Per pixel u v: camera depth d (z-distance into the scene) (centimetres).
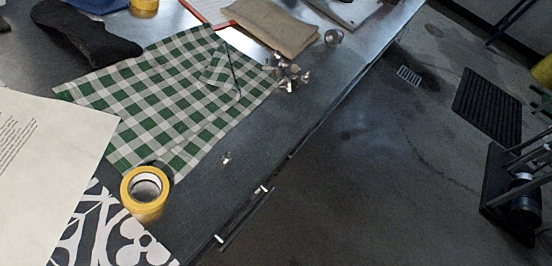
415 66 265.7
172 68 56.0
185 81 55.0
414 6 131.6
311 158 165.3
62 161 39.8
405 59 268.0
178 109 50.6
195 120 50.2
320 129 181.1
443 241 157.4
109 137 43.6
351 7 106.1
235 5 74.5
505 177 200.5
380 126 199.8
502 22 357.0
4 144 38.8
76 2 58.9
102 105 46.7
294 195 147.7
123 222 37.5
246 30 71.0
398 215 159.1
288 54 68.2
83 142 42.1
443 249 154.3
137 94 50.0
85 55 50.7
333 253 135.1
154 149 44.7
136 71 53.0
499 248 166.0
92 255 34.3
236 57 63.6
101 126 44.2
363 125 195.2
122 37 57.4
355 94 213.2
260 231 131.4
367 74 233.8
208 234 39.8
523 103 286.4
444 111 235.0
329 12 100.0
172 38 59.5
